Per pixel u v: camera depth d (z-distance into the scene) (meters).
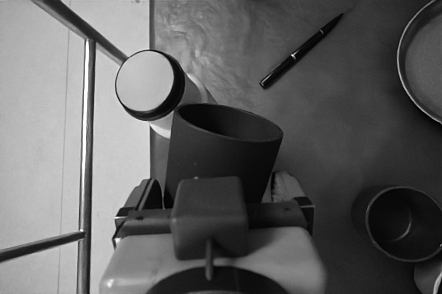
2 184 1.431
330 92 0.432
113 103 1.362
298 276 0.110
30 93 1.477
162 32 0.510
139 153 1.294
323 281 0.110
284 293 0.107
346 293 0.388
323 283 0.110
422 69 0.404
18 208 1.390
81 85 1.416
